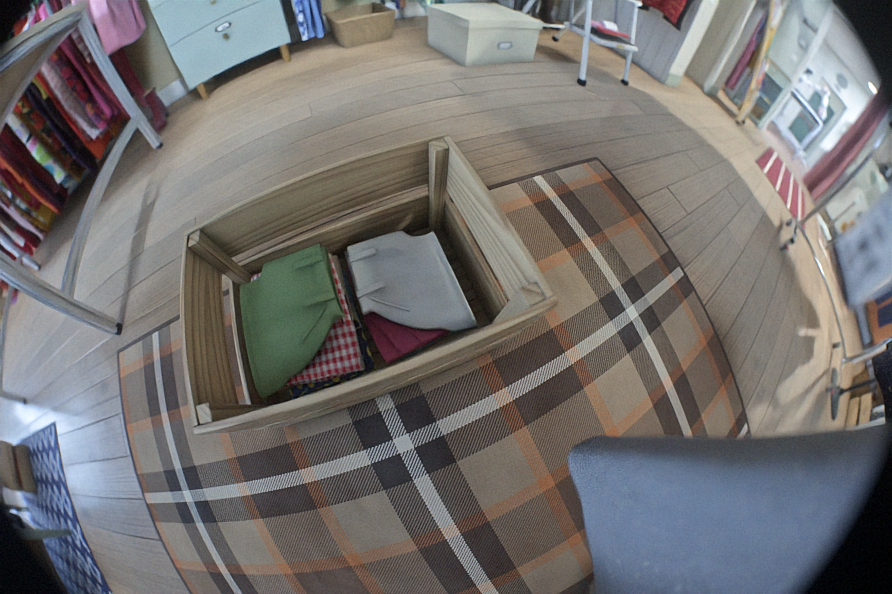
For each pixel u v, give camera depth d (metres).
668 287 0.500
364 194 0.391
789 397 0.336
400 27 1.132
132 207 0.608
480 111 0.735
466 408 0.409
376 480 0.356
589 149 0.685
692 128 0.872
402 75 0.837
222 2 0.523
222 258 0.338
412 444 0.384
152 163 0.707
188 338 0.234
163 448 0.327
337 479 0.353
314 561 0.278
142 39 0.520
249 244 0.366
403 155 0.354
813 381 0.326
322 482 0.349
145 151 0.759
